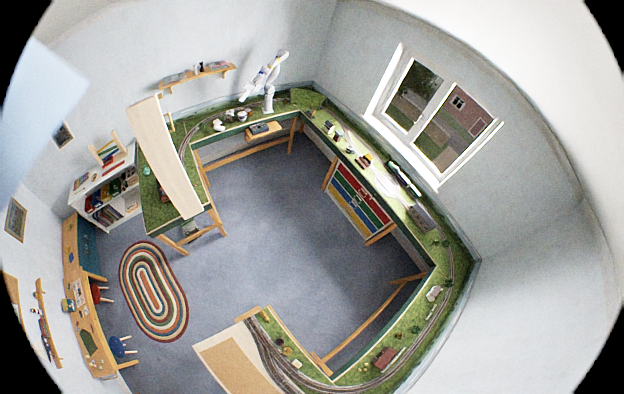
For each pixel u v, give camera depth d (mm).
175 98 1409
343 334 1655
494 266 1164
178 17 787
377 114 2119
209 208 1349
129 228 1571
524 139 797
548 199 704
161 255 1586
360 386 772
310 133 3116
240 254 1905
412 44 1218
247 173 2504
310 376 787
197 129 1643
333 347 1549
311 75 2372
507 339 445
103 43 420
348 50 1783
